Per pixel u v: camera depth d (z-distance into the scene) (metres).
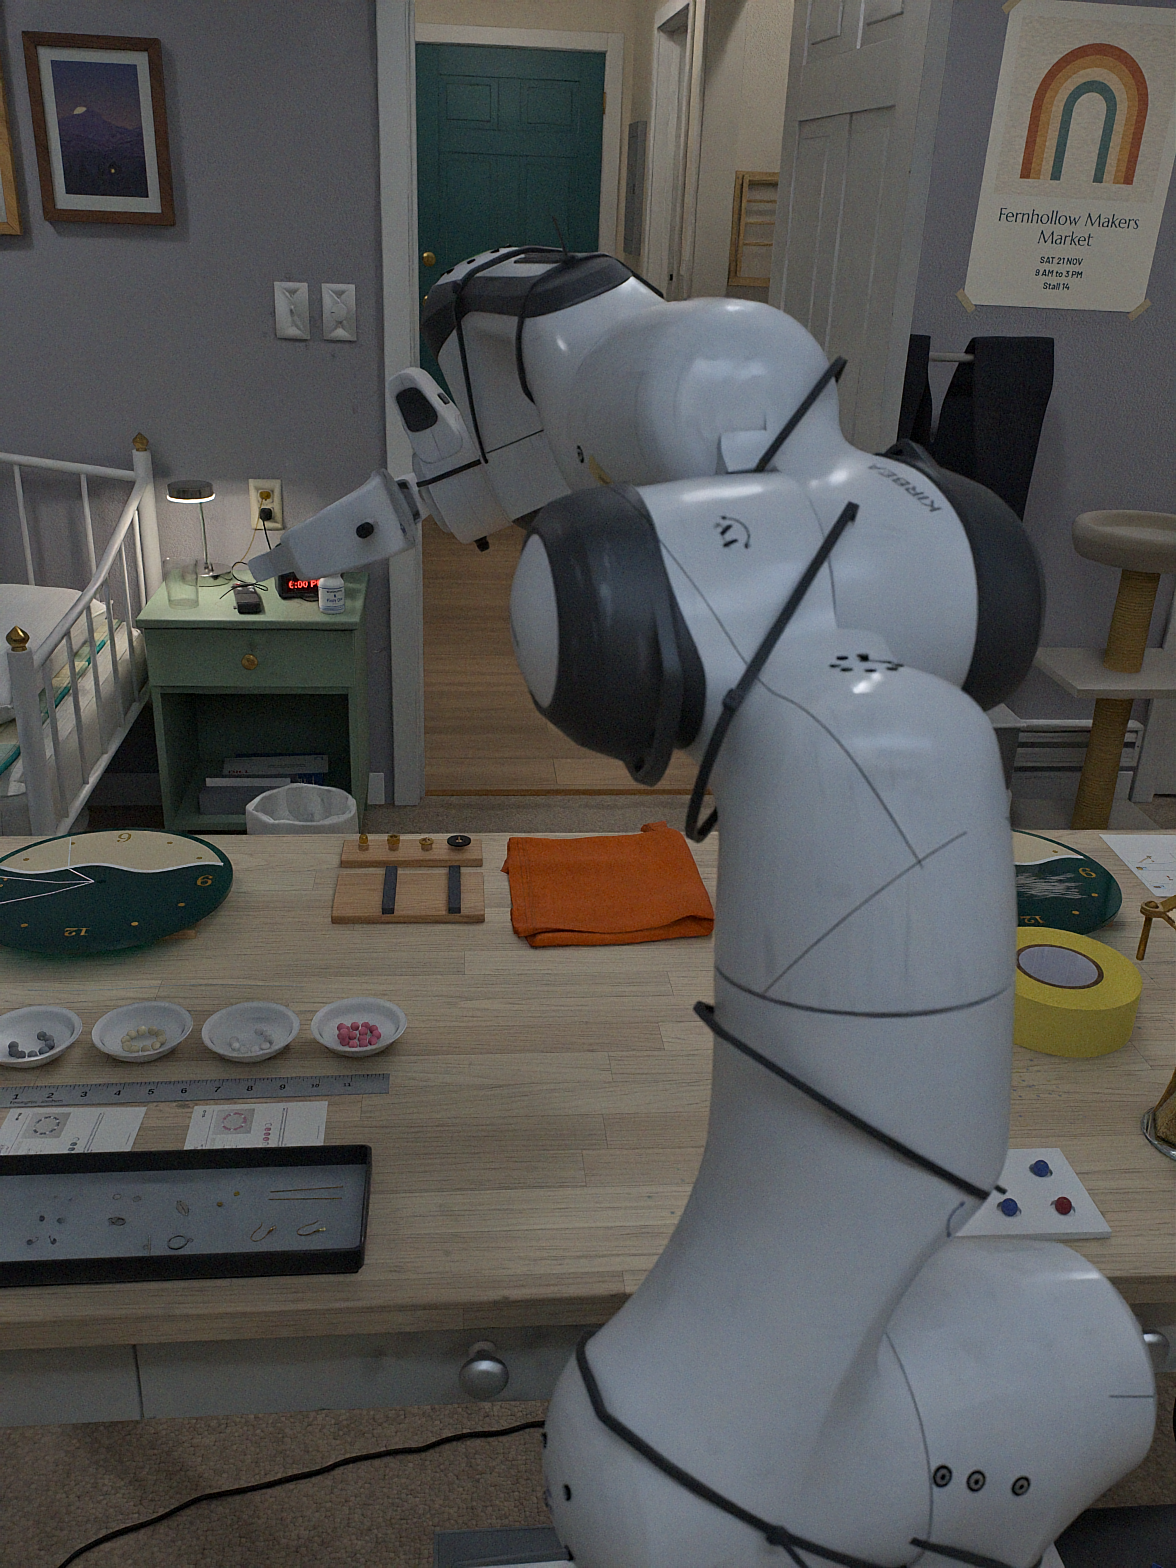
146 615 2.768
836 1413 0.475
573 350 0.663
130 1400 0.935
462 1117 1.052
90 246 2.835
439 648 4.565
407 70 2.757
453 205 6.211
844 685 0.462
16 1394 0.924
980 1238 0.944
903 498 0.530
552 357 0.677
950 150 2.908
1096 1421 0.520
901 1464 0.491
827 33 2.557
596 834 1.527
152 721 3.260
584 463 0.632
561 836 1.518
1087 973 1.217
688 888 1.389
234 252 2.863
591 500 0.509
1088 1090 1.115
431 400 0.953
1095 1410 0.521
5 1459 1.633
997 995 0.469
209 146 2.780
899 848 0.443
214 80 2.734
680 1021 1.185
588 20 5.962
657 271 5.599
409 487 1.035
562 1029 1.167
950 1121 0.464
